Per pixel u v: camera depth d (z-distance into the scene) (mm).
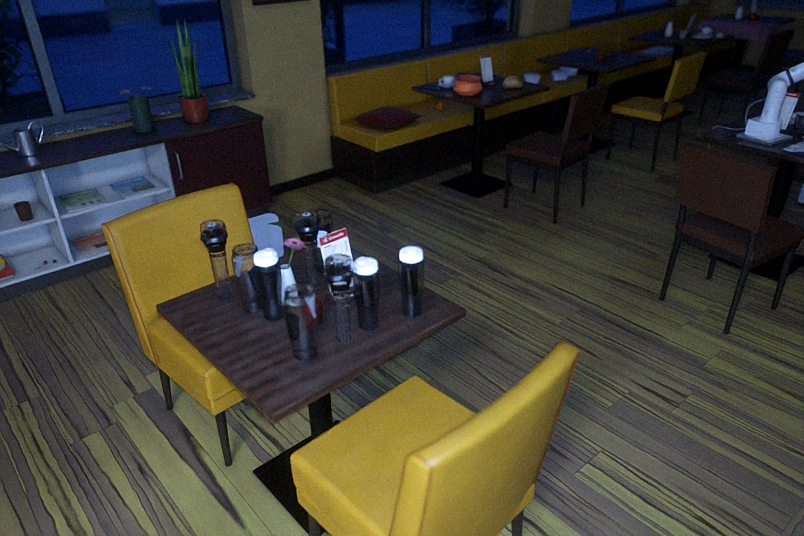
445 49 5534
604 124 6124
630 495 2214
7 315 3320
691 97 6934
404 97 5060
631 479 2276
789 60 6467
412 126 4615
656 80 6741
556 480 2278
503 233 4062
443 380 2780
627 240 3940
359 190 4760
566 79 5807
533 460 1684
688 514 2142
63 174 3679
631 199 4504
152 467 2371
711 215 2917
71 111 3761
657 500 2194
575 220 4214
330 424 2173
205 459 2400
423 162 4848
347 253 1979
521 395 1403
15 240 3640
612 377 2777
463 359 2909
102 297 3460
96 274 3689
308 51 4460
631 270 3607
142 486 2293
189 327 1868
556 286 3467
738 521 2115
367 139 4498
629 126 6048
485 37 5832
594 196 4567
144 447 2463
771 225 3041
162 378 2559
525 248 3873
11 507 2227
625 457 2368
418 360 2909
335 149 4852
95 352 3016
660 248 3837
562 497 2211
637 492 2225
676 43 5766
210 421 2582
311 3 4341
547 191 4668
